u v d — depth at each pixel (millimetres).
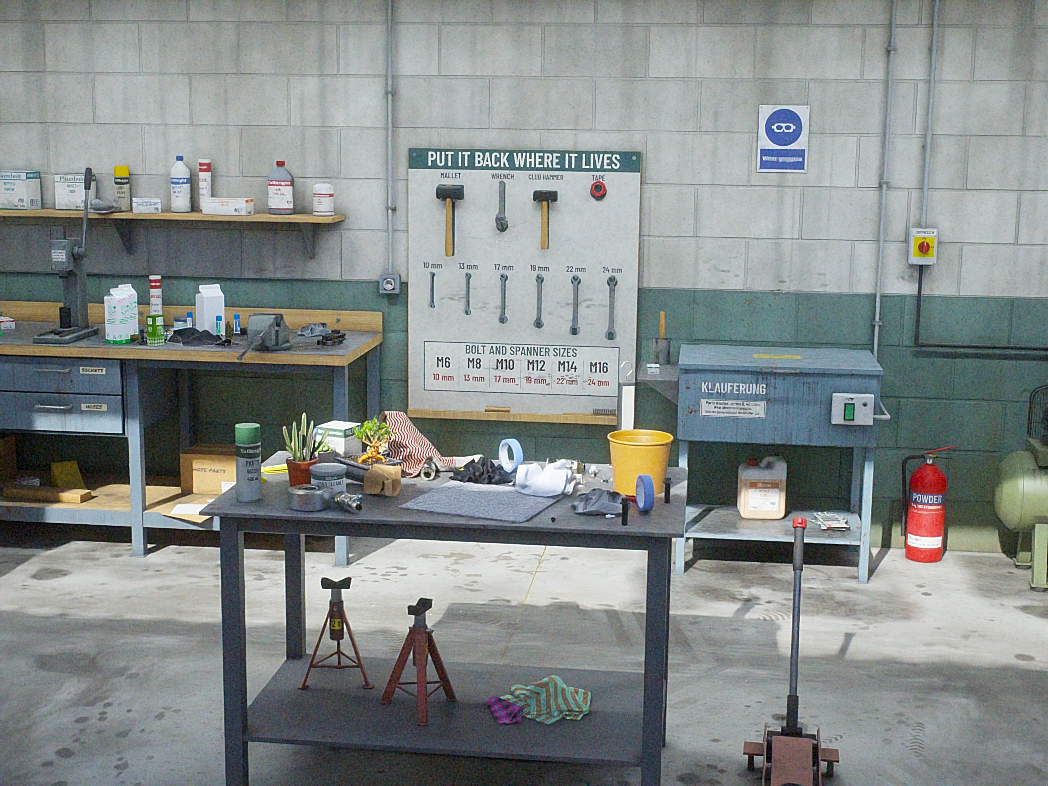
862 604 5756
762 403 5938
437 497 3945
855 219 6316
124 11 6552
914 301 6345
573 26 6323
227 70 6541
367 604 5686
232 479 6528
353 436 4239
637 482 3872
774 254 6384
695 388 5962
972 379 6371
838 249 6347
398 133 6495
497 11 6352
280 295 6689
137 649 5172
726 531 6132
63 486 6561
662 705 3774
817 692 4860
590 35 6320
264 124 6562
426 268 6561
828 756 4206
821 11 6186
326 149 6547
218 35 6520
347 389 6069
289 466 3988
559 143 6416
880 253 6291
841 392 5892
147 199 6499
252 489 3887
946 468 6454
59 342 6153
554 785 4152
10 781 4133
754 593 5882
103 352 6100
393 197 6547
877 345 6364
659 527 3698
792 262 6381
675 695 4819
